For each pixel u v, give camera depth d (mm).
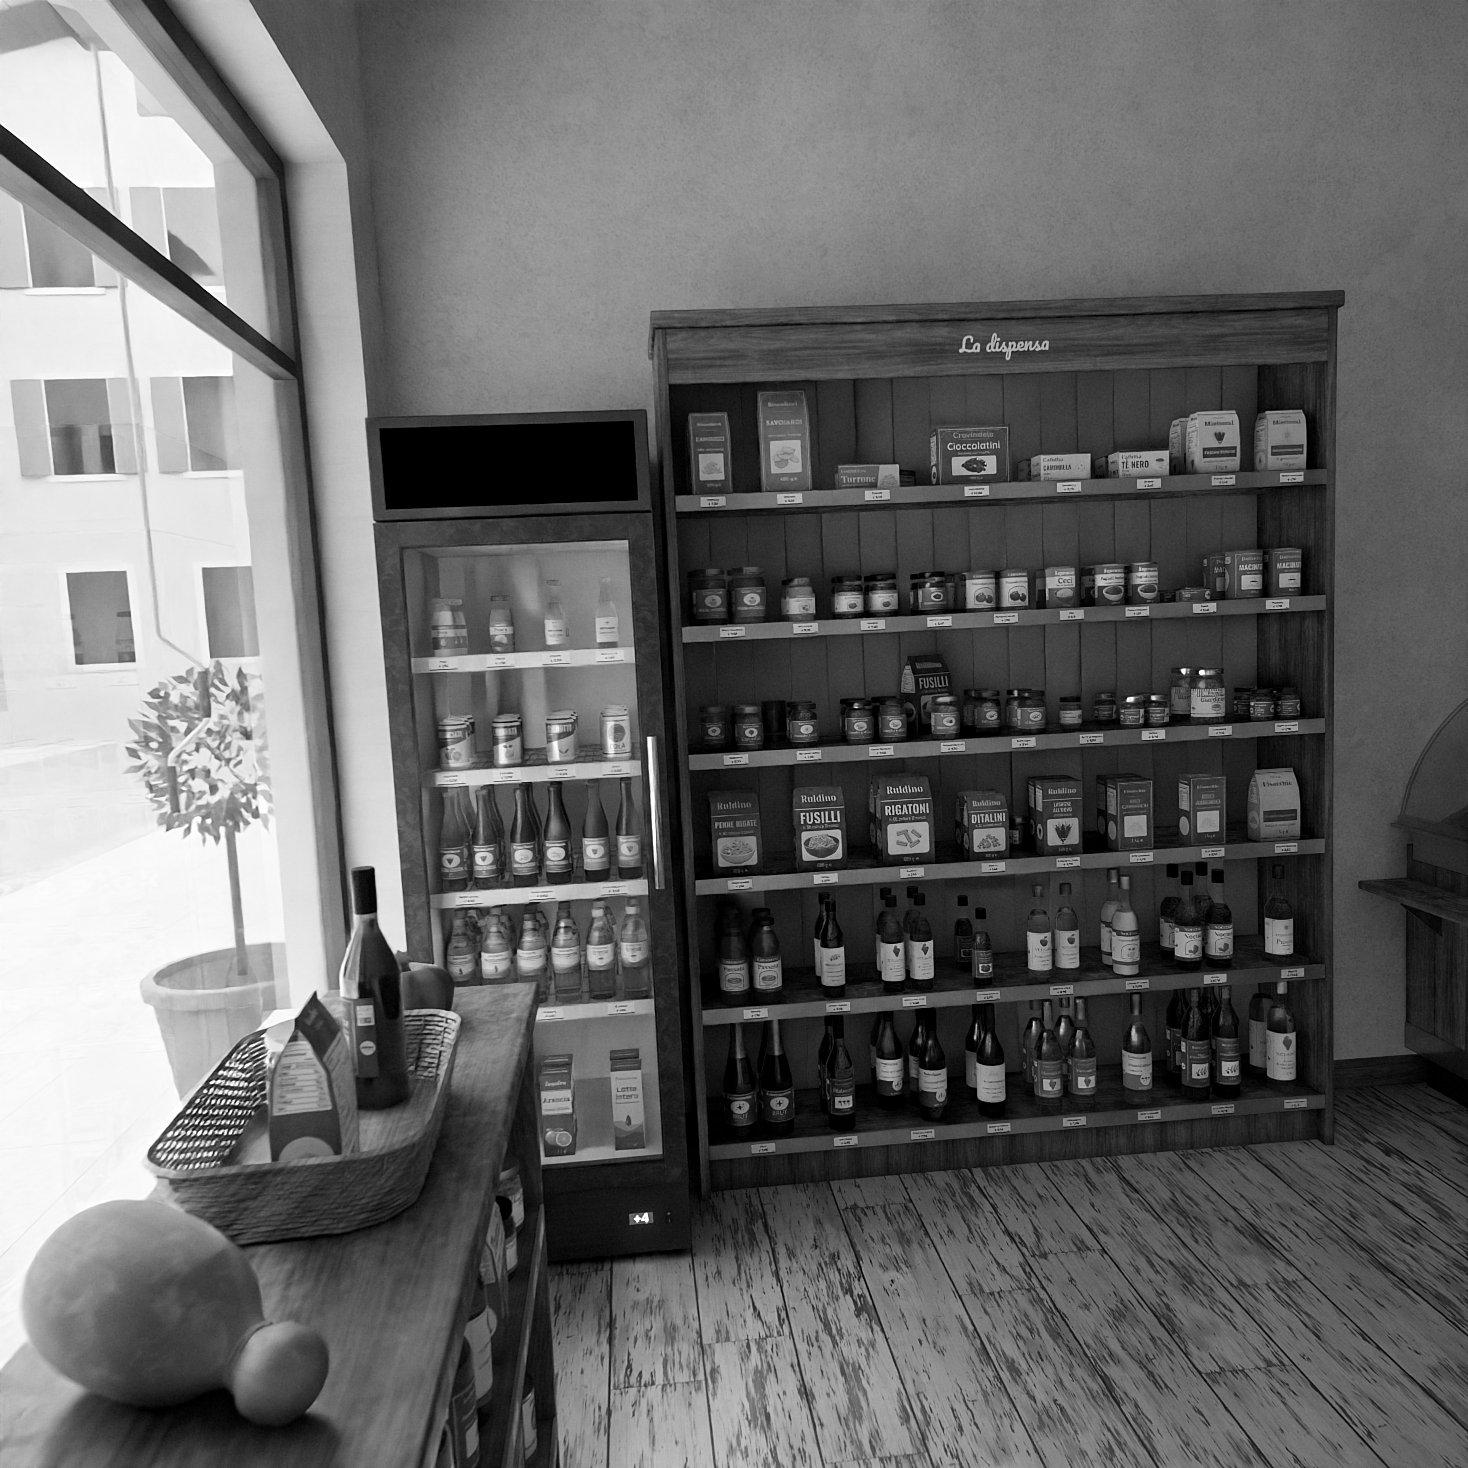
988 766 3334
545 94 3065
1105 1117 3119
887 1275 2657
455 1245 1140
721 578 3210
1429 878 3386
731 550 3206
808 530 3220
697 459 2877
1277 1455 2060
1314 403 3041
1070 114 3195
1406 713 3455
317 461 2814
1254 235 3275
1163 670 3354
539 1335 2009
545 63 3058
